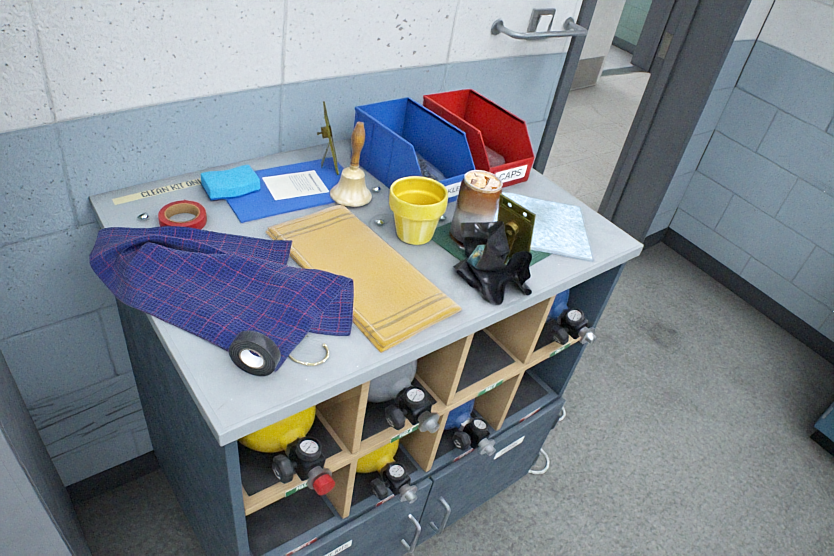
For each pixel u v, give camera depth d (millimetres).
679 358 2418
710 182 2773
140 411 1506
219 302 902
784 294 2638
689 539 1775
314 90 1251
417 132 1326
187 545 1534
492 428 1433
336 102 1306
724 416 2203
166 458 1416
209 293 914
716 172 2733
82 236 1116
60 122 964
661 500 1874
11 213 998
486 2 1383
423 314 952
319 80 1246
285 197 1153
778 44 2324
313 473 902
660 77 2481
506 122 1353
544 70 1669
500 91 1613
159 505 1605
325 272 969
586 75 4633
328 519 1189
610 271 1291
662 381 2300
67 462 1446
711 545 1767
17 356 1176
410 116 1326
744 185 2641
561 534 1736
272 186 1175
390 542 1398
